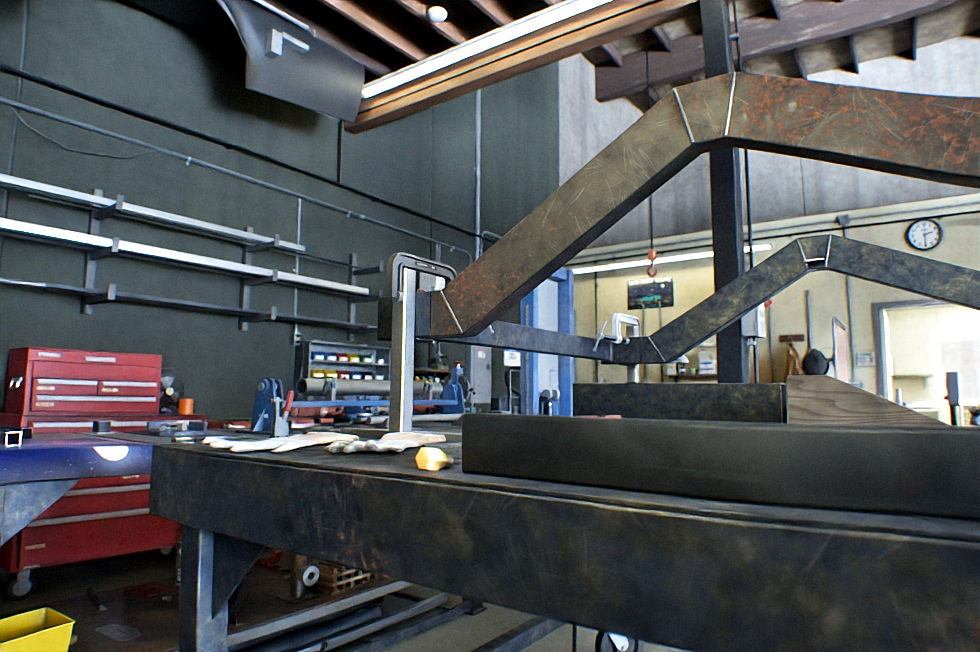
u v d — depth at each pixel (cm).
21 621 170.3
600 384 240.6
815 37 811.4
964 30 885.2
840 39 911.0
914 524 46.7
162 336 414.6
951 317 871.8
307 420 436.0
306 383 264.4
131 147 403.7
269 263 486.1
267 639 230.4
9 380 327.2
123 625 199.7
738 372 332.0
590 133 987.3
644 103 1146.5
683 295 767.3
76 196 347.3
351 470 82.9
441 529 72.7
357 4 430.9
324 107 458.4
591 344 220.6
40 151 357.6
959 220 600.3
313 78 443.7
